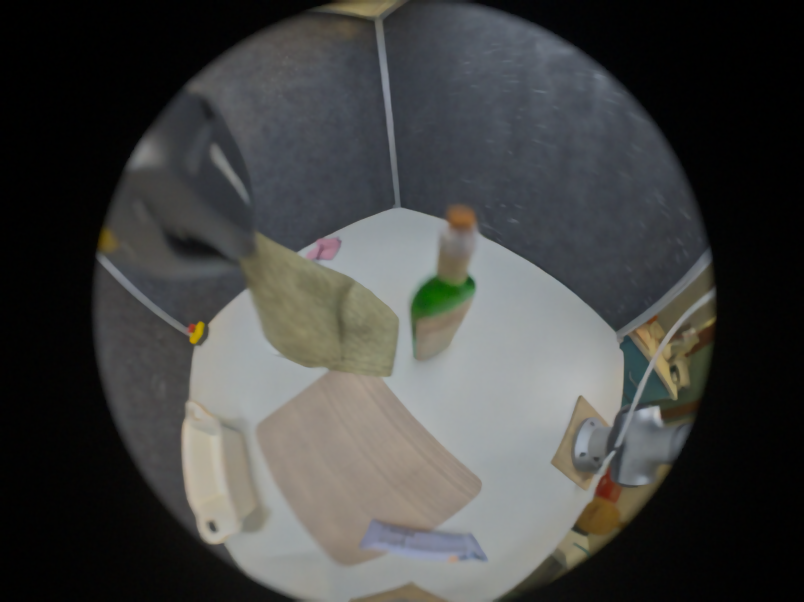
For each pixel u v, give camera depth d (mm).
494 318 273
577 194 160
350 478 127
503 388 195
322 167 368
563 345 215
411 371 230
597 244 179
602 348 182
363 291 296
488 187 344
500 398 187
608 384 131
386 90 221
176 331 189
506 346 237
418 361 239
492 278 340
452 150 325
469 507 90
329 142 315
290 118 172
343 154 378
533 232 322
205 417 90
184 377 161
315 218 482
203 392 172
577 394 151
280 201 352
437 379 218
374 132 368
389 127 361
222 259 60
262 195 293
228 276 337
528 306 282
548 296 293
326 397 204
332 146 333
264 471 108
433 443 159
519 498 78
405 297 322
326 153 340
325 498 101
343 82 148
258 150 187
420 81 164
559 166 154
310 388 212
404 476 131
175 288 168
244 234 56
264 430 156
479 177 338
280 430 162
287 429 165
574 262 259
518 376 201
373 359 233
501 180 299
